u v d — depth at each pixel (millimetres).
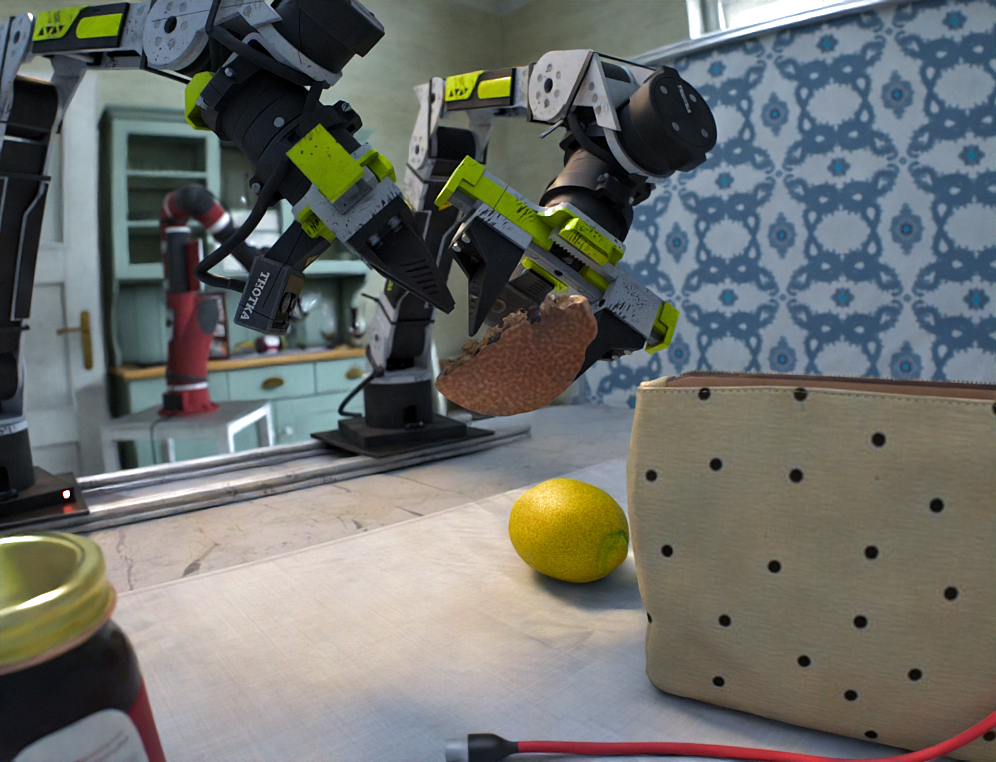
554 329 355
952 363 713
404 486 697
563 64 427
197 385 1938
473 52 3670
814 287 856
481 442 868
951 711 200
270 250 353
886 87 723
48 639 139
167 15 335
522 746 250
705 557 267
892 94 718
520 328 358
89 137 2092
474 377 377
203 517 594
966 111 646
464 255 397
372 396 826
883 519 222
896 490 219
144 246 2558
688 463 274
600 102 399
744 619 255
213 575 454
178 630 366
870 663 221
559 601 407
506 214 393
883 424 225
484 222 373
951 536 205
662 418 283
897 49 698
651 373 1104
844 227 807
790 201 865
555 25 3450
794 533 244
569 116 418
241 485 647
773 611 247
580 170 419
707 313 1003
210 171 2444
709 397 271
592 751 249
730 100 911
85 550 173
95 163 2146
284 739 265
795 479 245
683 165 380
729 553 260
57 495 541
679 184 1009
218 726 272
